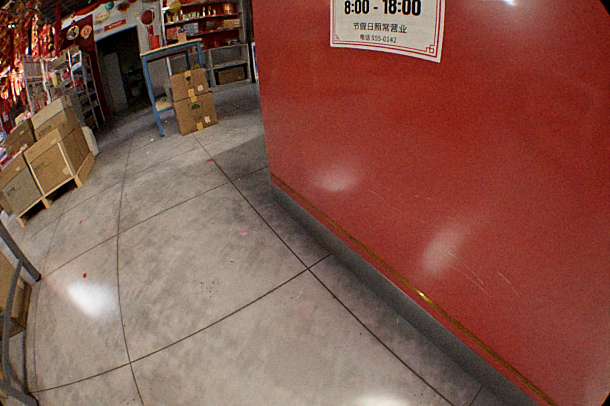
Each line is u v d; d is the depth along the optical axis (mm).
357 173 434
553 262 149
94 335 387
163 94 4427
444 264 329
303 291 566
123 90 4334
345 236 564
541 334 160
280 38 430
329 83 385
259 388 365
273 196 869
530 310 185
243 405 330
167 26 2424
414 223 359
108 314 457
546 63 90
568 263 125
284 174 712
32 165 729
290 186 712
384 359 403
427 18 182
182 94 1442
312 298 548
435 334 393
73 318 404
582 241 103
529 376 166
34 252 592
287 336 467
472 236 266
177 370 375
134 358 373
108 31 2560
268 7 402
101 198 975
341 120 406
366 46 280
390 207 395
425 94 247
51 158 856
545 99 112
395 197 375
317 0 294
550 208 146
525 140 155
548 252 156
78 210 894
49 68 1449
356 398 338
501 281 233
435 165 283
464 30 155
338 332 470
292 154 617
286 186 730
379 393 340
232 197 907
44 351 245
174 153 1343
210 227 769
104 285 538
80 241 696
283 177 728
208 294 556
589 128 69
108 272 584
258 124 1644
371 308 512
